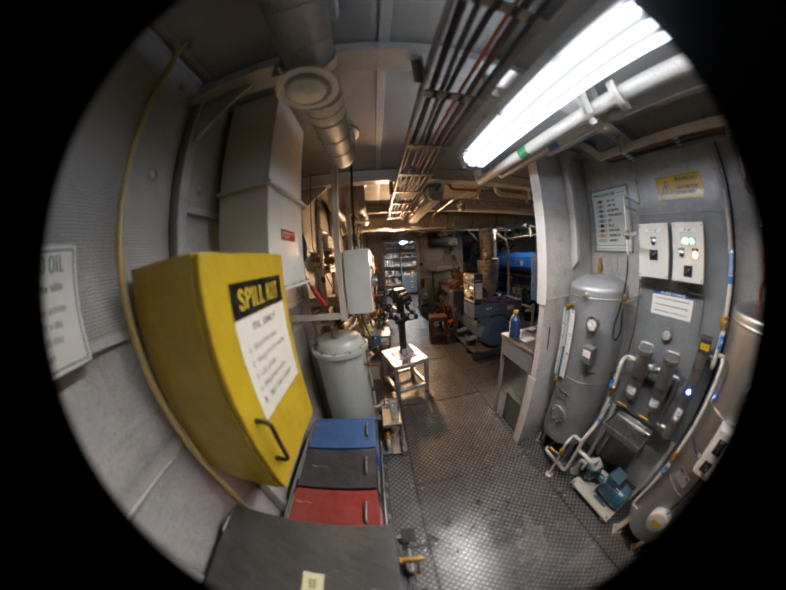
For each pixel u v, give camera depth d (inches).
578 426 32.58
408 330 172.18
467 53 11.20
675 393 12.59
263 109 19.14
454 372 101.49
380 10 8.94
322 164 47.90
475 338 118.08
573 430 33.29
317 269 73.65
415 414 72.56
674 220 15.34
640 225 22.61
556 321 44.59
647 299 24.10
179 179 12.58
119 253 5.59
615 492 13.07
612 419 26.30
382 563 6.73
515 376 88.23
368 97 25.09
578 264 43.73
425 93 17.45
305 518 16.78
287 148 25.40
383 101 26.42
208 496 8.41
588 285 33.24
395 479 42.83
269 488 18.29
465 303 118.54
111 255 5.47
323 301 38.23
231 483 13.41
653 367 18.49
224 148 20.38
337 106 17.92
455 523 26.60
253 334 13.90
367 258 44.57
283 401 16.38
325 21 6.66
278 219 24.63
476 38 9.09
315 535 8.98
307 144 36.58
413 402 80.40
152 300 7.91
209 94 10.96
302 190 54.59
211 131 16.34
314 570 4.75
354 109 27.84
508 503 28.75
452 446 54.05
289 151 26.31
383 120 32.29
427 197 67.96
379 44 13.93
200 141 14.89
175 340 8.53
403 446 53.71
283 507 19.18
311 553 6.68
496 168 42.31
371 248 208.25
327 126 20.66
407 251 340.83
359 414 49.45
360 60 14.27
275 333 17.70
